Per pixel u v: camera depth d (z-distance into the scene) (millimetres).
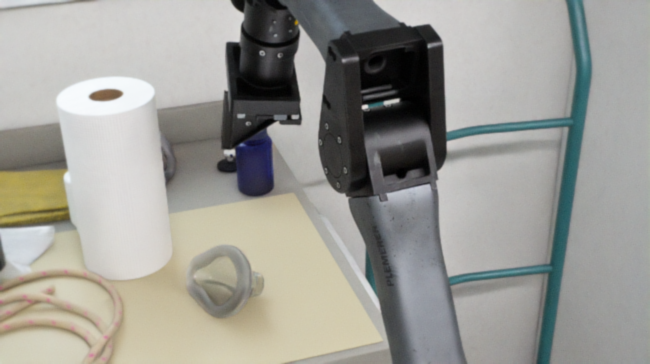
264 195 1296
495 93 1616
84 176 1046
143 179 1062
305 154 1550
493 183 1710
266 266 1135
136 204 1068
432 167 703
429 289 703
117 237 1081
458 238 1746
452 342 708
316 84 1494
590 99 1595
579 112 1434
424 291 701
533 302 1893
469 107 1612
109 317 1047
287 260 1146
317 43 731
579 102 1426
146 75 1394
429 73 684
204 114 1437
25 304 1061
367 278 1465
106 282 1092
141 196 1068
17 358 986
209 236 1199
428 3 1490
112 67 1371
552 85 1647
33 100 1357
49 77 1348
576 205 1697
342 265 1137
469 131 1418
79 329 1014
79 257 1159
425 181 701
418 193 698
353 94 663
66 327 1023
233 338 1010
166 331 1023
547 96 1655
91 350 967
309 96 1500
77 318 1046
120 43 1358
